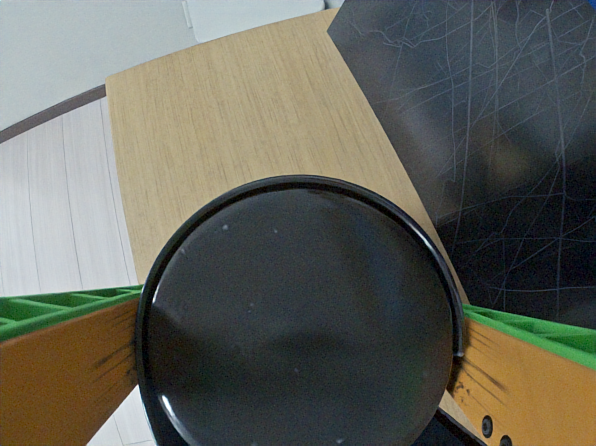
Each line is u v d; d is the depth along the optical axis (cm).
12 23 78.4
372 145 26.5
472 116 17.4
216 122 27.2
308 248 8.0
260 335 7.6
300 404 7.2
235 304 7.8
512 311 17.9
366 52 22.3
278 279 7.9
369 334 7.6
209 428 7.2
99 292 8.0
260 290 7.8
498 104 16.1
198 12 80.2
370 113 27.1
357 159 26.2
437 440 13.5
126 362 7.3
